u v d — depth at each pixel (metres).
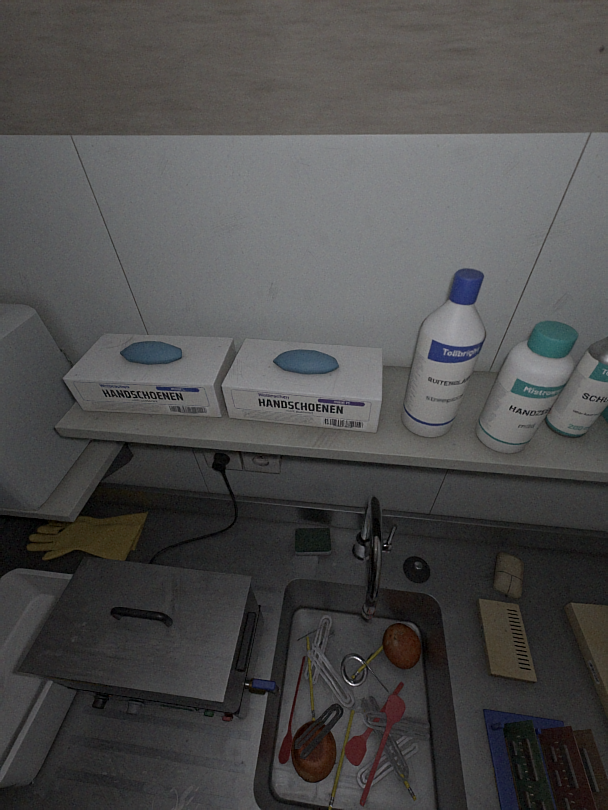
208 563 0.943
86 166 0.464
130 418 0.541
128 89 0.407
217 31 0.366
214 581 0.656
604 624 0.797
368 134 0.408
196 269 0.544
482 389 0.574
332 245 0.495
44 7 0.370
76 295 0.602
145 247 0.530
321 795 0.776
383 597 0.927
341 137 0.412
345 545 0.971
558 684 0.750
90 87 0.410
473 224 0.457
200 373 0.511
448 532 0.954
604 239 0.451
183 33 0.371
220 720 0.718
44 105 0.427
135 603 0.631
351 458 0.499
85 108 0.424
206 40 0.372
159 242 0.522
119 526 1.006
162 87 0.402
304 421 0.515
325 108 0.398
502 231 0.458
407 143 0.408
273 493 0.959
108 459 0.723
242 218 0.485
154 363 0.527
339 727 0.853
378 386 0.484
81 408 0.558
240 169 0.446
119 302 0.601
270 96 0.396
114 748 0.691
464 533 0.948
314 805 0.765
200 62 0.384
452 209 0.448
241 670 0.594
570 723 0.706
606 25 0.334
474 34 0.347
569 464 0.465
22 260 0.569
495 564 0.926
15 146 0.459
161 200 0.482
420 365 0.438
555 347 0.376
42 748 0.669
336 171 0.435
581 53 0.347
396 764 0.790
